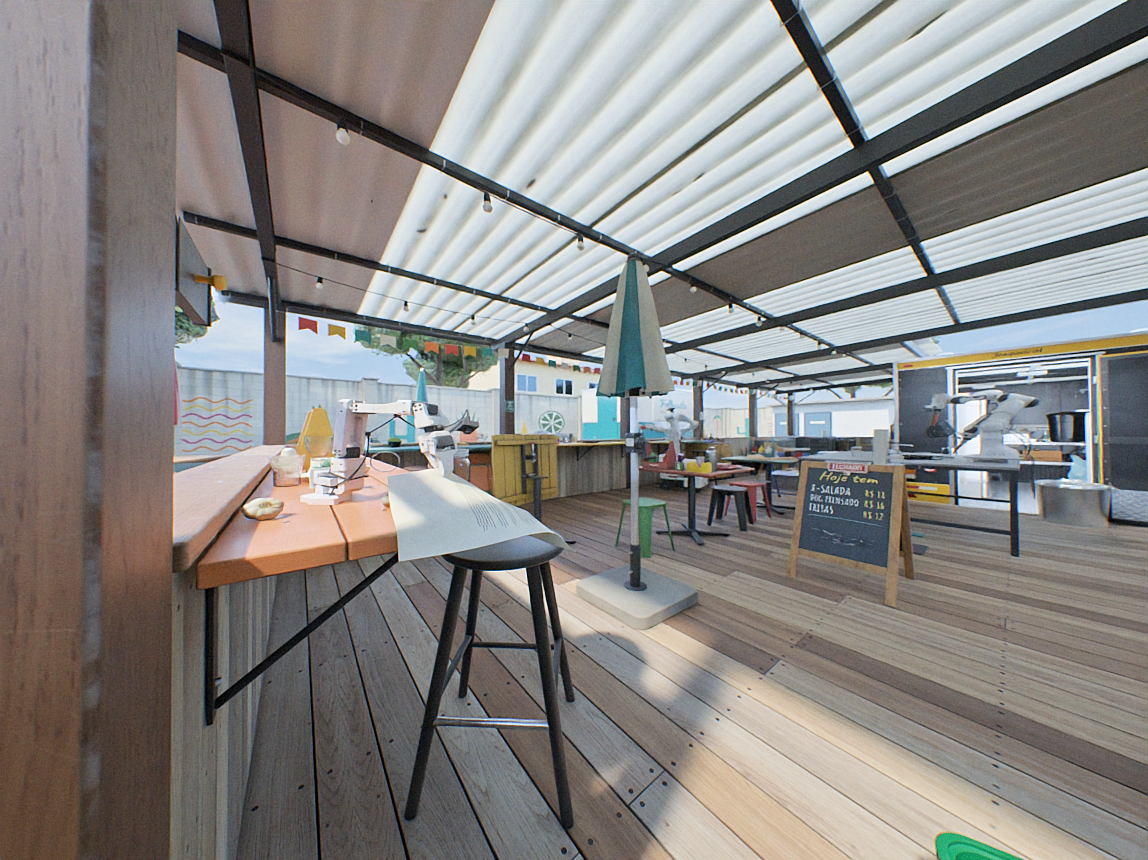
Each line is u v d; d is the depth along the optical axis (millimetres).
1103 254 2617
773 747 926
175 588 332
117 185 197
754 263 2625
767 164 1705
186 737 372
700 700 1093
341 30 1099
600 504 4077
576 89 1323
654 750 916
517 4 1064
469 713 1039
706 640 1401
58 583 173
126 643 210
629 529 3017
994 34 1165
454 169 1617
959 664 1253
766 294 3252
